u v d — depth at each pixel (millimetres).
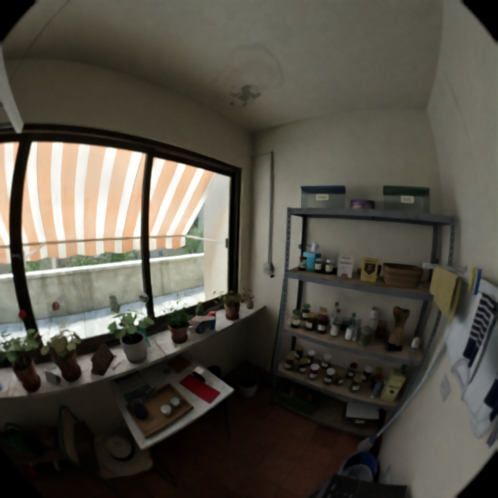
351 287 1009
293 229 1652
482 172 255
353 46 509
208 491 496
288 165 1631
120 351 877
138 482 391
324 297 1484
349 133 1218
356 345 1014
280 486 559
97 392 705
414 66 409
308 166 1504
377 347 936
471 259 402
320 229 1484
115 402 801
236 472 700
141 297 851
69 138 573
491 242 240
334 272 1237
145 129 950
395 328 886
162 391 846
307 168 1512
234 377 1888
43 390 283
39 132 390
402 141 930
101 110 665
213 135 1437
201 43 620
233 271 1915
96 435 560
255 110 1405
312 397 1415
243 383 1595
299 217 1605
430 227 870
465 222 469
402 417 607
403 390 837
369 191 1184
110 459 342
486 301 136
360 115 1120
